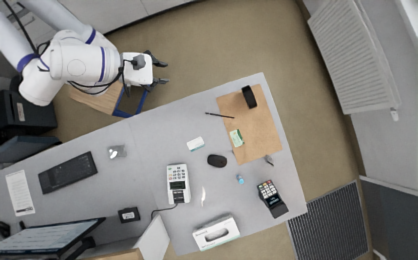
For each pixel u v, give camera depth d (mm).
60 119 1689
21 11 974
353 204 1636
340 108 1674
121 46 1710
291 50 1697
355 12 1041
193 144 932
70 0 1100
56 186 901
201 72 1694
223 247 1634
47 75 427
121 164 931
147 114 940
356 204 1634
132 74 504
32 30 1170
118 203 924
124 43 1711
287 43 1700
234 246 1634
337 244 1620
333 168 1653
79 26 759
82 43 413
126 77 493
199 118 937
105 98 1138
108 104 1137
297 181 922
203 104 940
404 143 1067
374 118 1294
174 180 875
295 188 921
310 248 1622
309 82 1685
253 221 916
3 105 1132
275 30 1706
